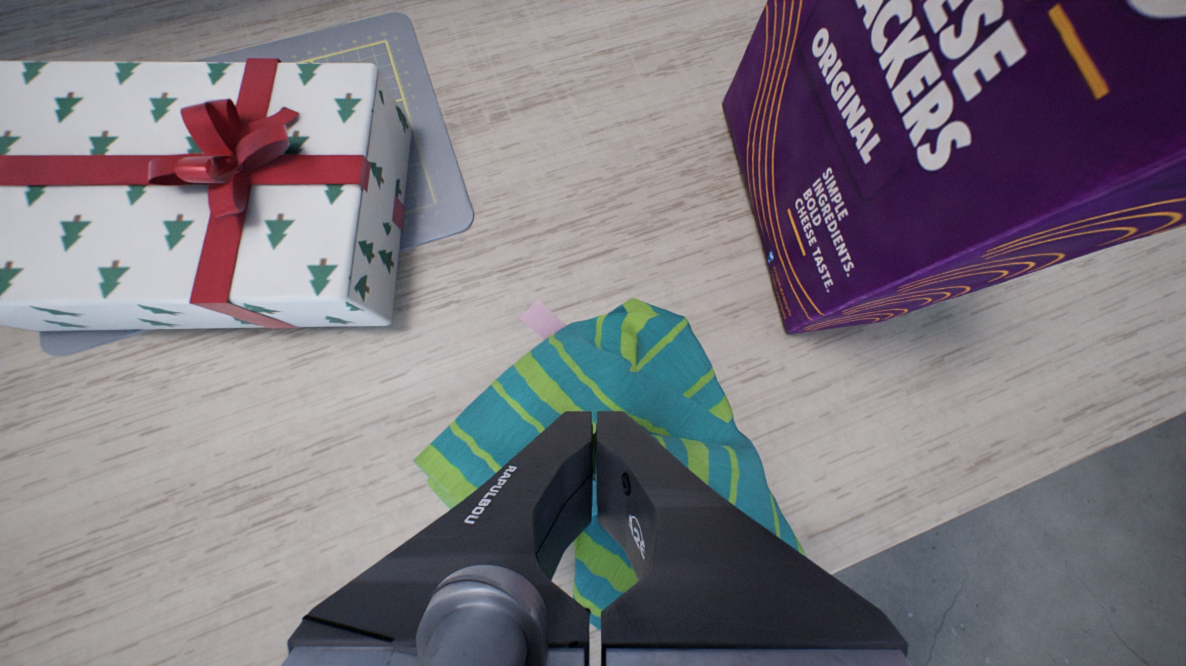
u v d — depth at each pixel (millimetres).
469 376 223
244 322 210
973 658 976
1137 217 105
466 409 214
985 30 107
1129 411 228
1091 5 87
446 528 78
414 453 212
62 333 220
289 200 189
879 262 154
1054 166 97
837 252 175
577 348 202
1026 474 218
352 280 184
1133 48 82
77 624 189
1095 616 1006
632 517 98
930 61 122
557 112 268
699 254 245
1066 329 240
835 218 173
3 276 176
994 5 104
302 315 199
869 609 60
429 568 68
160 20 278
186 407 215
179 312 189
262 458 209
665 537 75
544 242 244
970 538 1043
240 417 214
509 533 77
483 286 236
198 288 177
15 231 181
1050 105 96
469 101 268
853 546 207
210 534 200
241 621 191
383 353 225
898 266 146
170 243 182
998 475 218
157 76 204
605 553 199
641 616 60
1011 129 104
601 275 240
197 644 188
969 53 111
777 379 227
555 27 286
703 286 240
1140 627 1003
